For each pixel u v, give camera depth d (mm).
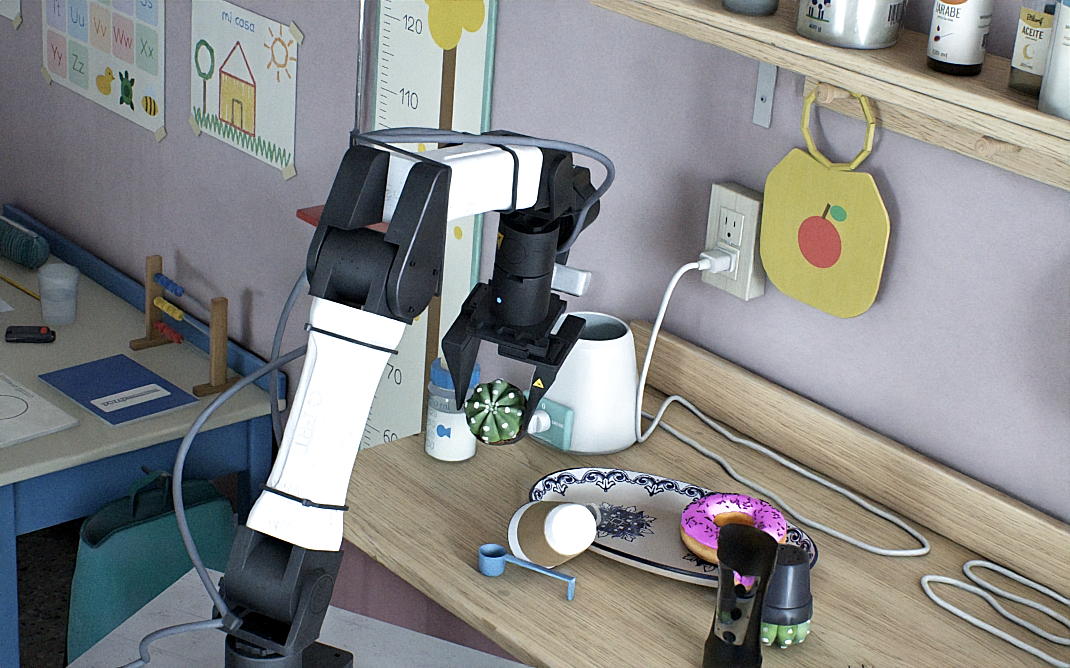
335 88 2673
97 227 3287
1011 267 1873
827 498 2034
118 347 3043
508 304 1810
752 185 2111
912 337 1984
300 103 2746
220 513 2795
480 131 2438
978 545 1938
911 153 1937
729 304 2175
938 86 1661
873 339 2024
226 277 2997
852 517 1998
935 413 1981
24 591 3406
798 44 1771
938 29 1740
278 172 2825
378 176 1567
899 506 2007
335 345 1536
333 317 1540
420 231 1527
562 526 1753
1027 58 1684
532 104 2363
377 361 1557
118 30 3093
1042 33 1667
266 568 1532
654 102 2201
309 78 2716
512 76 2381
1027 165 1821
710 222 2129
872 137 1927
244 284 2961
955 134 1877
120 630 1680
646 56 2196
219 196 2964
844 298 1995
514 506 1960
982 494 1922
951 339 1946
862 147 1984
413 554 1852
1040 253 1844
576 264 2361
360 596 1935
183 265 3091
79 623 2745
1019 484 1918
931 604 1843
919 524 1995
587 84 2281
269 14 2760
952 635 1793
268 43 2773
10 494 2666
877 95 1713
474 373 2008
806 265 2026
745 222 2088
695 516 1877
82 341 3054
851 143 1994
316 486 1530
